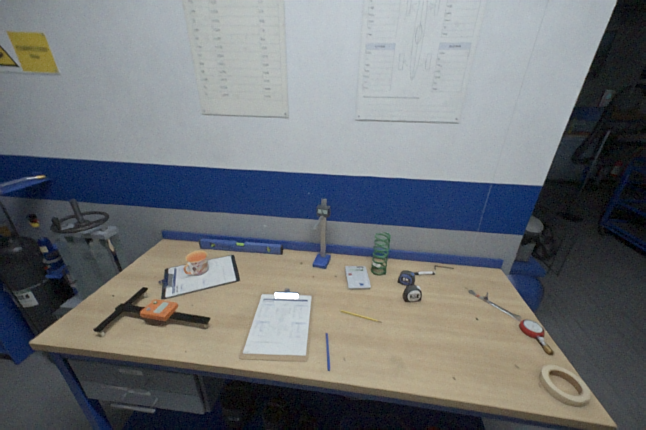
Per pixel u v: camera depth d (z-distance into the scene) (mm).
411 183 1270
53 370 1832
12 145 1464
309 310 1103
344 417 1361
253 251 1465
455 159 1200
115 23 1151
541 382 863
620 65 4827
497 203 1257
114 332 1005
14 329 1828
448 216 1314
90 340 975
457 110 1116
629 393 1768
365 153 1239
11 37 1229
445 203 1289
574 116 5221
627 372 1893
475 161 1193
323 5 1030
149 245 1634
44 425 1553
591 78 4947
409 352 947
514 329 1046
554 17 963
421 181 1260
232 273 1305
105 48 1198
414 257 1418
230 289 1212
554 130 1105
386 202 1325
